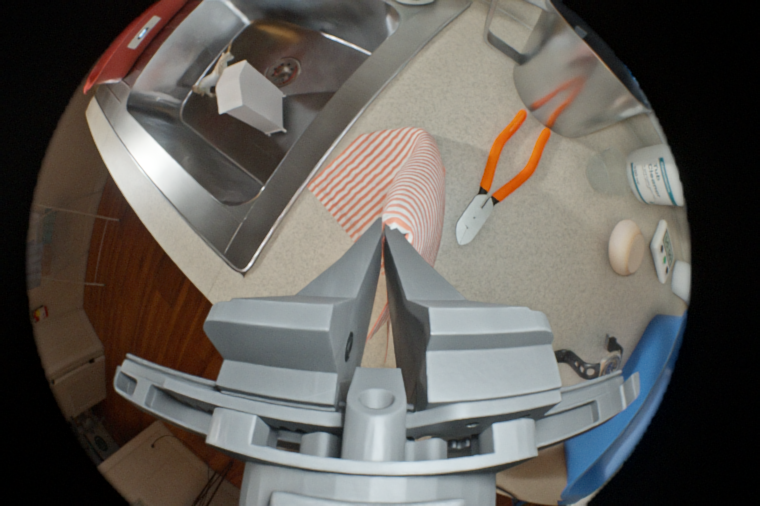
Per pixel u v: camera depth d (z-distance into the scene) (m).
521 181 0.264
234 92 0.334
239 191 0.419
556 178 0.263
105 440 2.172
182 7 0.306
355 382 0.053
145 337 1.602
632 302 0.254
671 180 0.113
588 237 0.263
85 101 0.755
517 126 0.255
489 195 0.282
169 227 0.362
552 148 0.258
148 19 0.228
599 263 0.263
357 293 0.077
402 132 0.273
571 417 0.054
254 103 0.376
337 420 0.050
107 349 1.804
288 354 0.057
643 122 0.161
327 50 0.462
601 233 0.257
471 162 0.281
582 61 0.107
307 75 0.478
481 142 0.275
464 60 0.260
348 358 0.076
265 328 0.052
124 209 1.492
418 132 0.258
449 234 0.296
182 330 1.499
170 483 1.280
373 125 0.294
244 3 0.386
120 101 0.362
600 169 0.245
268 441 0.059
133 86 0.351
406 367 0.080
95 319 1.790
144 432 1.526
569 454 0.250
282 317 0.052
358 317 0.084
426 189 0.166
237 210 0.335
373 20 0.325
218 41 0.458
